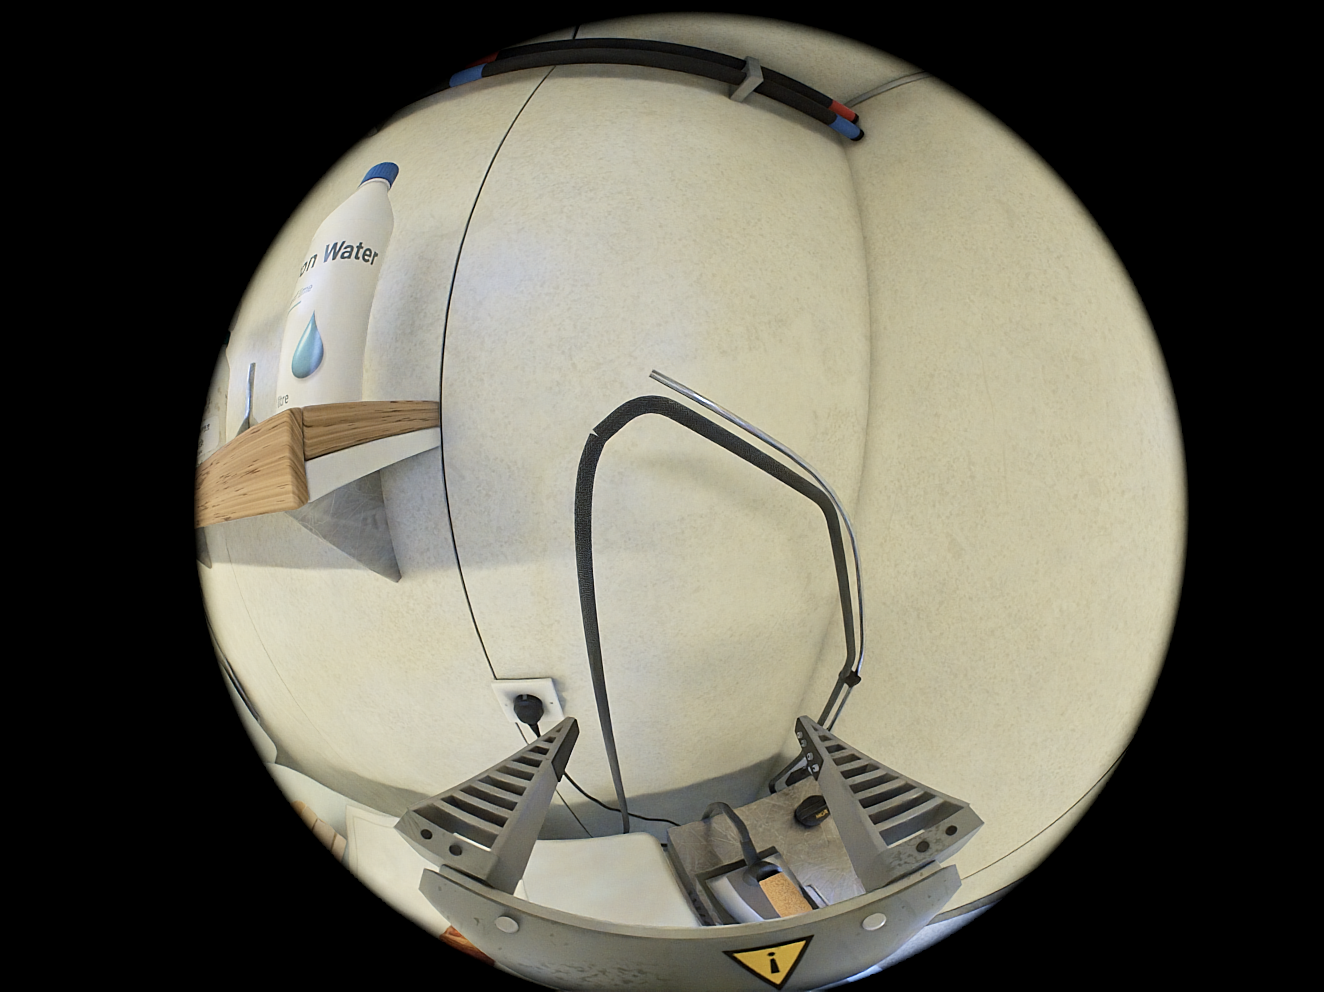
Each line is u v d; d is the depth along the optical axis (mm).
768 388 333
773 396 338
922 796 57
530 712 302
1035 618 172
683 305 276
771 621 438
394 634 252
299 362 64
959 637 265
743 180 239
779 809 365
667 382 192
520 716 296
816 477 245
